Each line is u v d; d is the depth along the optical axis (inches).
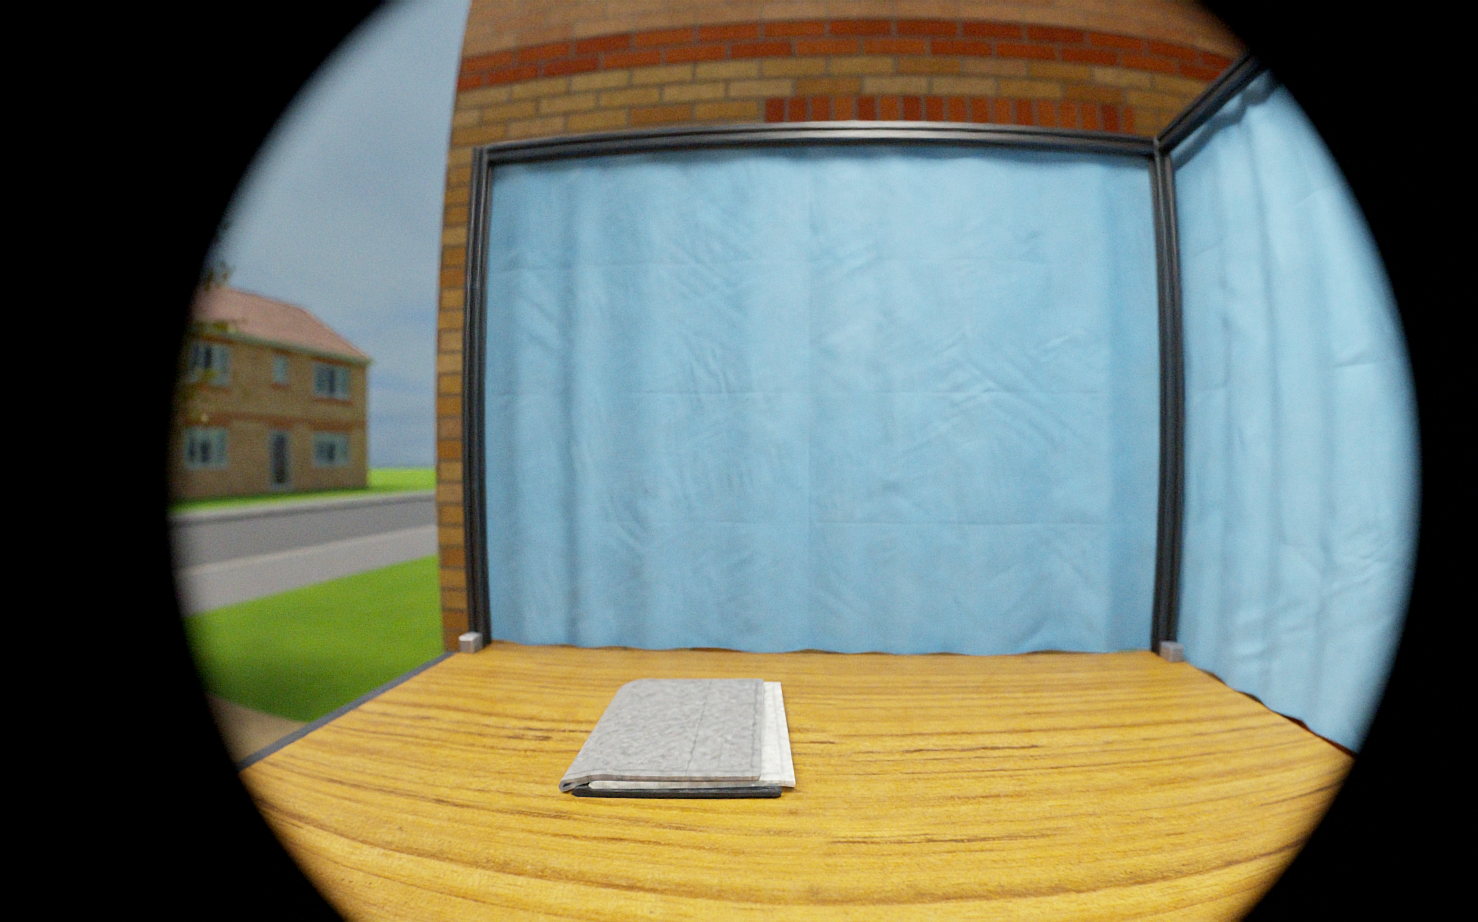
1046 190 35.80
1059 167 35.59
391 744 23.00
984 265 35.74
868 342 36.71
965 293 35.95
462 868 15.72
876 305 36.59
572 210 36.94
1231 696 27.77
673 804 20.16
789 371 36.82
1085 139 33.73
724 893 15.58
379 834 16.69
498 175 37.42
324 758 20.95
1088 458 36.08
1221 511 31.33
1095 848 16.94
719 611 38.02
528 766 22.29
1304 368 24.53
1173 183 33.52
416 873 15.12
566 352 37.40
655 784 20.65
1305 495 24.63
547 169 37.06
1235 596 29.26
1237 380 29.32
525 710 27.64
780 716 26.55
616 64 68.16
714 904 15.11
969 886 15.69
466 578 36.60
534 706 28.18
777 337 36.59
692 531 37.85
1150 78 64.30
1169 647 33.64
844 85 66.63
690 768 21.18
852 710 28.46
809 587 37.75
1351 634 21.11
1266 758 21.02
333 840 15.76
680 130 34.87
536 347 37.41
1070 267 35.82
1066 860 16.50
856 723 27.00
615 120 68.44
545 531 37.88
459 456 71.19
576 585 37.75
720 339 37.15
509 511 38.00
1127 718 26.35
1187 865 15.39
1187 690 29.12
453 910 13.83
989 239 35.71
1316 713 22.52
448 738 24.11
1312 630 23.92
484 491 37.23
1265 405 27.58
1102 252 35.34
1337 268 21.51
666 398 37.28
